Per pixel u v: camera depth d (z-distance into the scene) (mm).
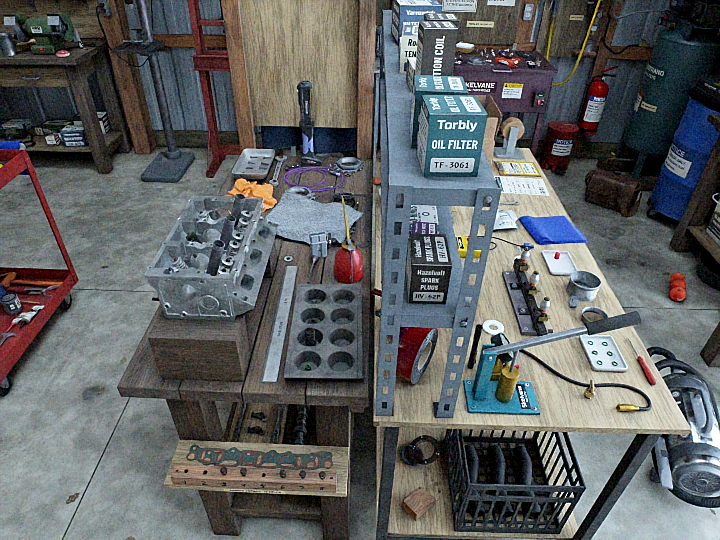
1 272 2635
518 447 1715
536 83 3305
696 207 2961
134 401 2171
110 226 3299
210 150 4284
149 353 1250
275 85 2048
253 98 2083
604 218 3477
